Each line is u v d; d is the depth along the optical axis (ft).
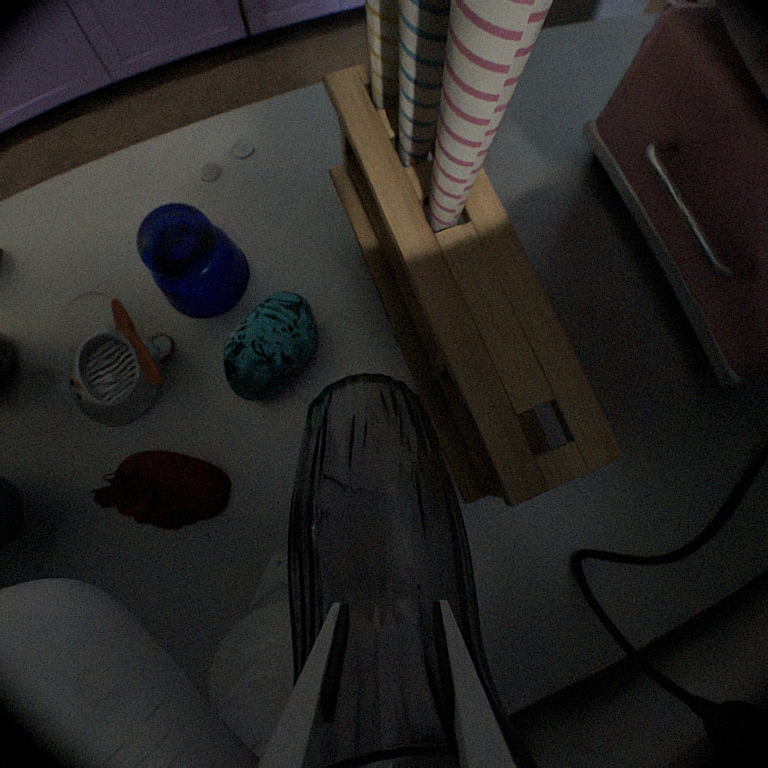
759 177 0.946
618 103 1.284
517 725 1.249
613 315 1.411
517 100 1.596
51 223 1.438
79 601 0.446
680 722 0.955
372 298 1.402
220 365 1.341
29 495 1.236
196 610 1.184
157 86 4.722
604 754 0.976
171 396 1.316
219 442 1.290
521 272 0.971
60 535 1.214
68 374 1.322
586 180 1.524
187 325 1.367
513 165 1.528
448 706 0.259
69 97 4.276
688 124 1.080
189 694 0.460
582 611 1.208
